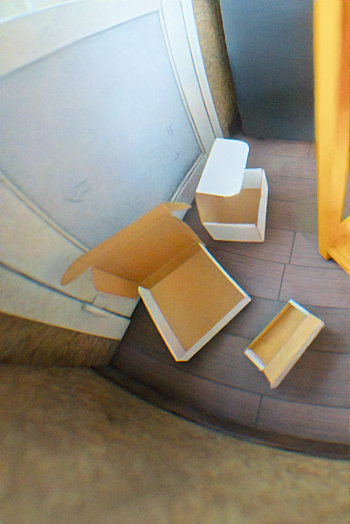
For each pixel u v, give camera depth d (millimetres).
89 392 154
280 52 868
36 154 259
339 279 554
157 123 640
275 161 1019
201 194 576
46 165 276
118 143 478
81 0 344
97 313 276
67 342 202
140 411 166
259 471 118
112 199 432
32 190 240
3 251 164
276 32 831
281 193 860
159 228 435
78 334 227
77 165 348
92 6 375
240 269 572
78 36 349
